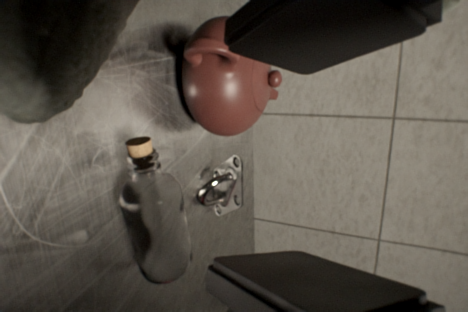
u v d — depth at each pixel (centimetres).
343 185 49.0
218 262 7.1
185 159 27.7
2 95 7.7
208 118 24.6
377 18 6.0
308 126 48.5
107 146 19.0
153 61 22.5
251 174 46.2
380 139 45.0
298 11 6.0
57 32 8.3
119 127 19.8
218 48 19.9
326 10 5.9
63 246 16.6
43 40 8.1
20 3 7.8
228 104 23.7
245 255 7.9
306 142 49.3
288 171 51.9
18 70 7.6
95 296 19.0
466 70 38.8
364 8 5.7
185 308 30.1
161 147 24.2
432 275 47.5
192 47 20.3
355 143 46.5
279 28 6.7
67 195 16.6
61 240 16.4
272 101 49.5
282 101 48.9
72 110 16.4
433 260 46.8
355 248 51.2
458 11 37.5
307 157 49.9
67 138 16.3
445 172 42.9
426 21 6.4
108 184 19.3
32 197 14.7
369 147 45.9
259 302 5.5
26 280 14.8
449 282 46.9
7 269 13.9
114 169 19.7
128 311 22.1
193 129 28.7
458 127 40.8
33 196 14.7
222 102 23.5
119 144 19.9
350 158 47.4
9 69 7.6
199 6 27.9
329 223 51.7
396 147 44.5
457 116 40.5
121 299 21.3
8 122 13.4
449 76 39.6
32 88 7.9
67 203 16.6
